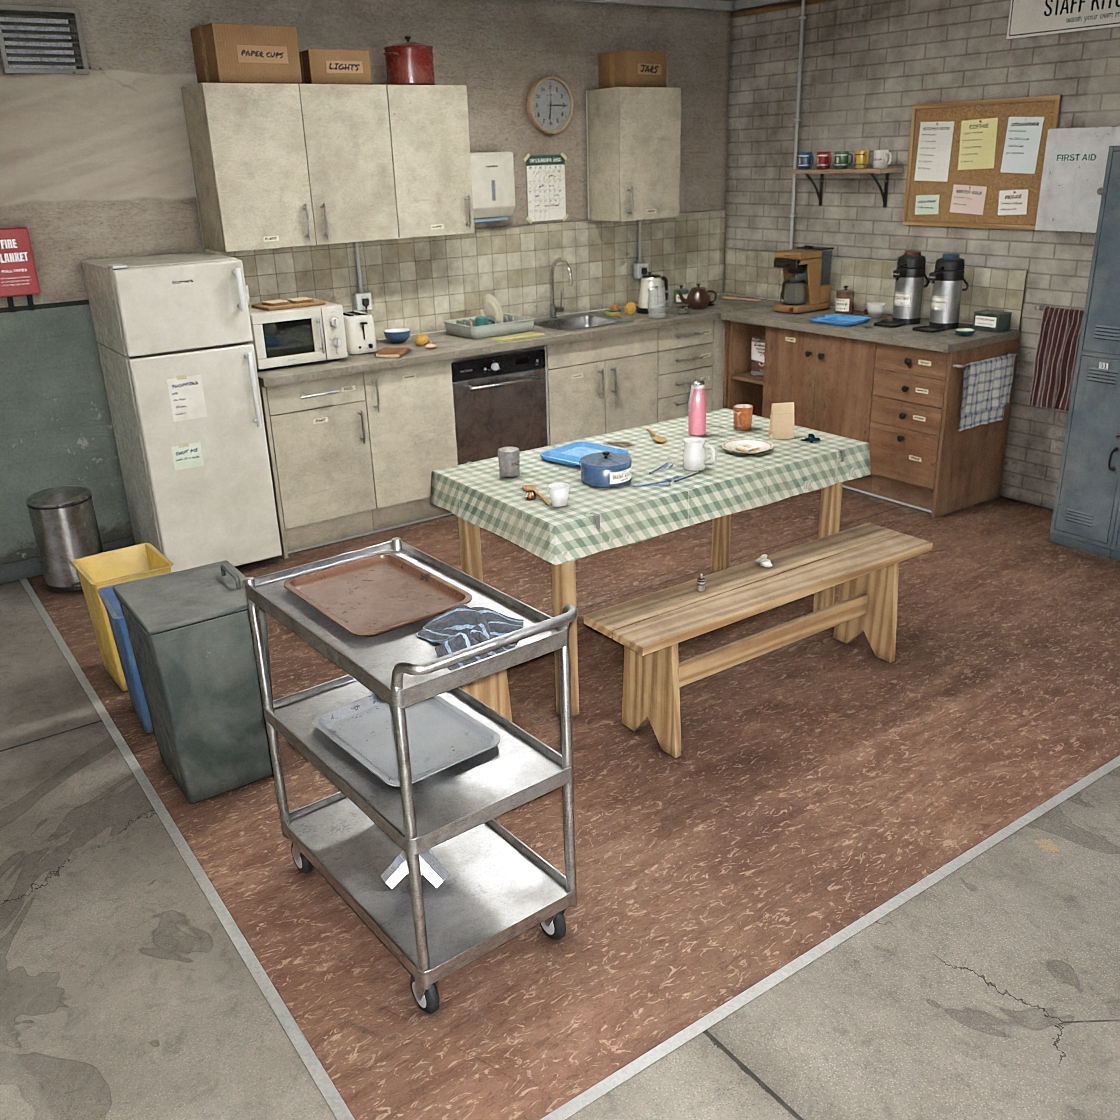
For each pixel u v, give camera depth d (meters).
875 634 3.947
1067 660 3.895
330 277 5.459
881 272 6.002
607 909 2.690
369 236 5.182
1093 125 4.860
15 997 2.468
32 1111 2.167
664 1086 2.177
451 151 5.306
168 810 3.164
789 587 3.488
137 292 4.355
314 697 2.767
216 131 4.632
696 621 3.259
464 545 3.925
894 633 3.891
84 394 4.934
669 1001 2.393
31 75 4.452
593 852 2.911
